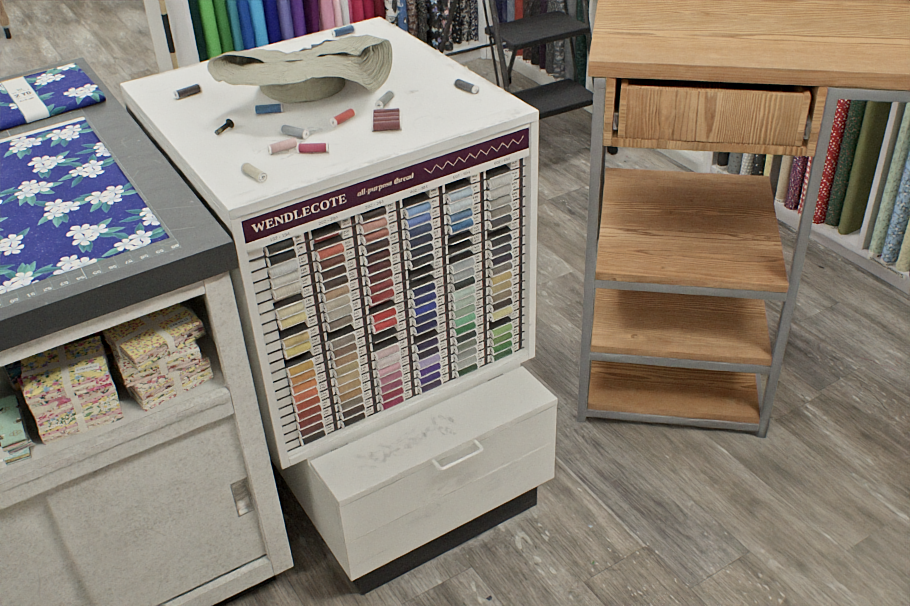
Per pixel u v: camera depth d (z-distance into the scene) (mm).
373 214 1724
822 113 1876
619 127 1968
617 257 2239
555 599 2049
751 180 2503
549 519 2227
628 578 2085
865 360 2631
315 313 1780
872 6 2092
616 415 2447
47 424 1582
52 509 1650
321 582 2107
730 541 2153
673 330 2364
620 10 2117
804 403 2504
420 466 1915
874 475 2292
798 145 1922
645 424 2466
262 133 1768
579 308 2871
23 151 1816
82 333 1487
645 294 2487
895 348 2667
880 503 2222
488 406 2036
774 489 2271
